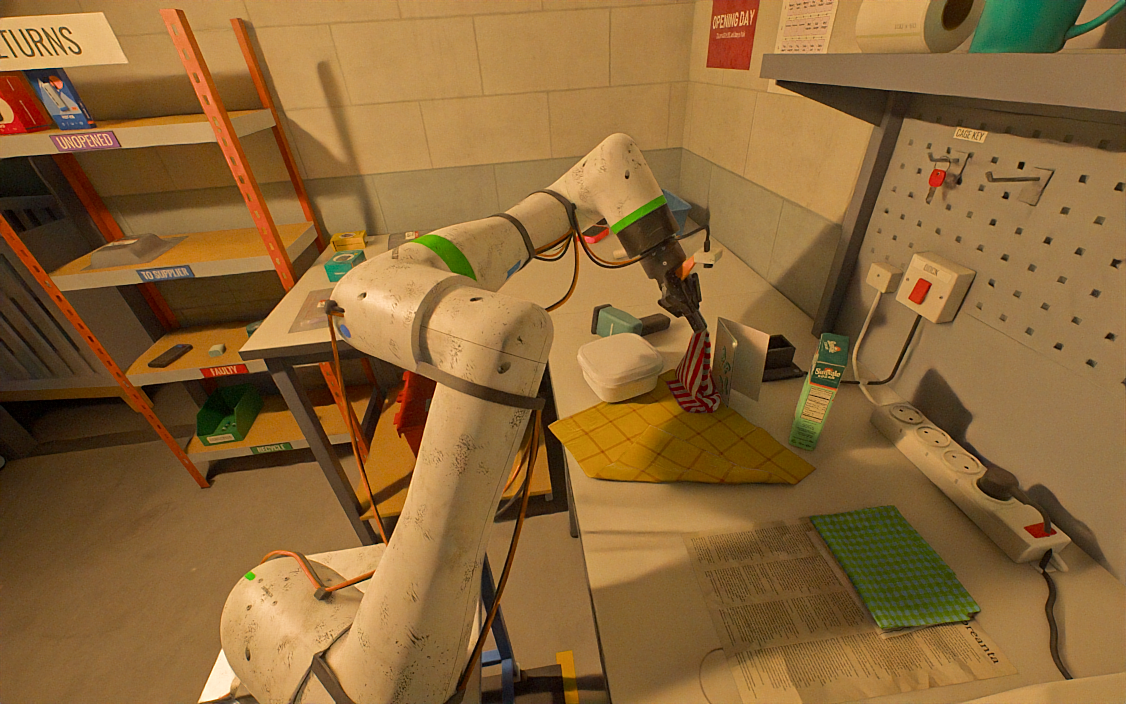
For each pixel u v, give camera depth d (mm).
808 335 1019
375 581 445
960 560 573
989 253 645
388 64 1470
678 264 756
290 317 1229
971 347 688
